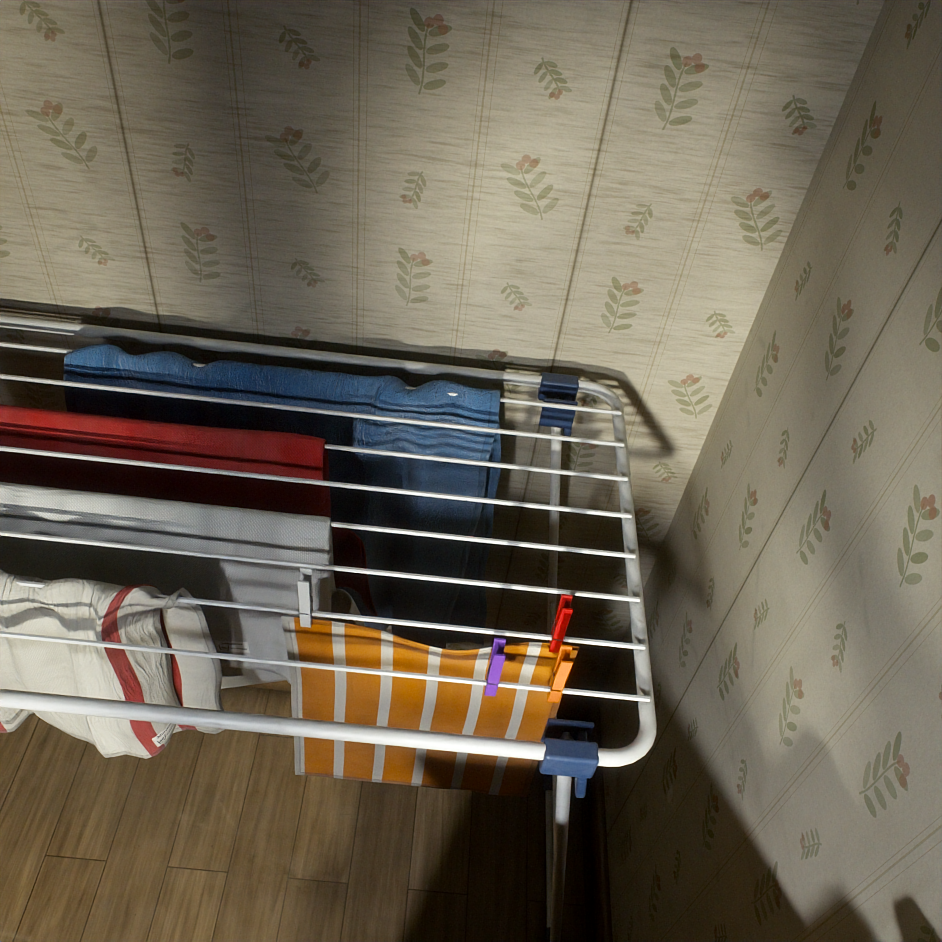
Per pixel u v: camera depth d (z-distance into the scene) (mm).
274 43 908
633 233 1042
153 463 970
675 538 1372
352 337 1176
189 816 1637
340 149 987
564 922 1574
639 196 1008
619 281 1090
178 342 1130
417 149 982
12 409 1000
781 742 904
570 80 919
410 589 1350
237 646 1078
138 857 1580
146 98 958
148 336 1128
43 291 1150
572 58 903
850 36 873
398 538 1312
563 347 1168
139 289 1140
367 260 1089
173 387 1095
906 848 662
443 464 1178
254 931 1516
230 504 1071
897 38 814
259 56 919
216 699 1044
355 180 1013
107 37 914
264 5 883
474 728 1006
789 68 898
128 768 1688
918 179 749
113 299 1153
